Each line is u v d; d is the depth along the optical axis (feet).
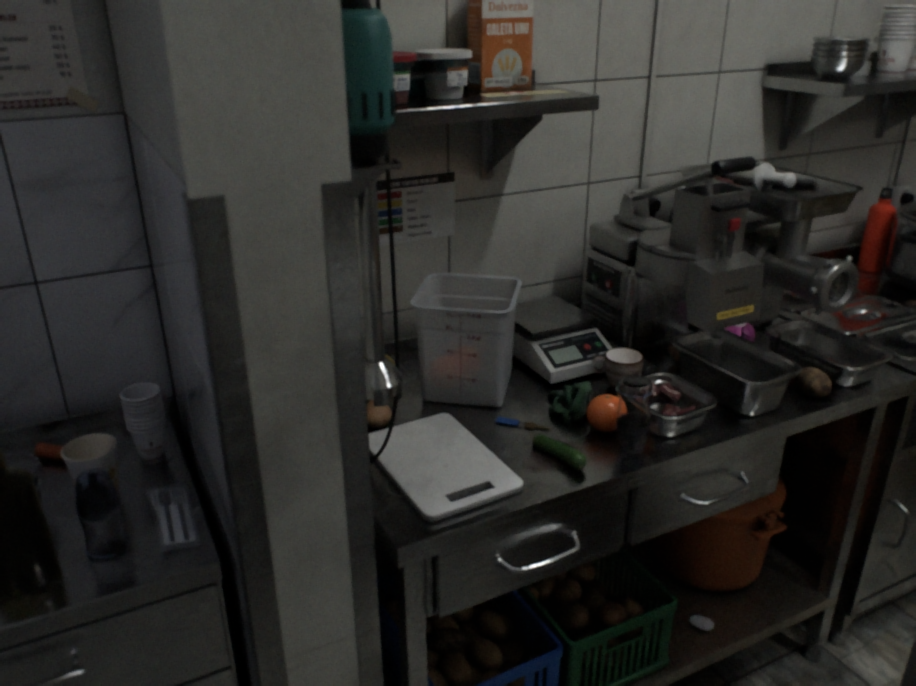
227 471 3.503
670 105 6.590
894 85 6.509
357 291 3.424
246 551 3.665
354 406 3.639
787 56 6.983
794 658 7.157
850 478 6.320
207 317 3.158
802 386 5.566
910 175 8.416
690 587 6.918
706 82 6.674
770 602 6.743
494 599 6.299
